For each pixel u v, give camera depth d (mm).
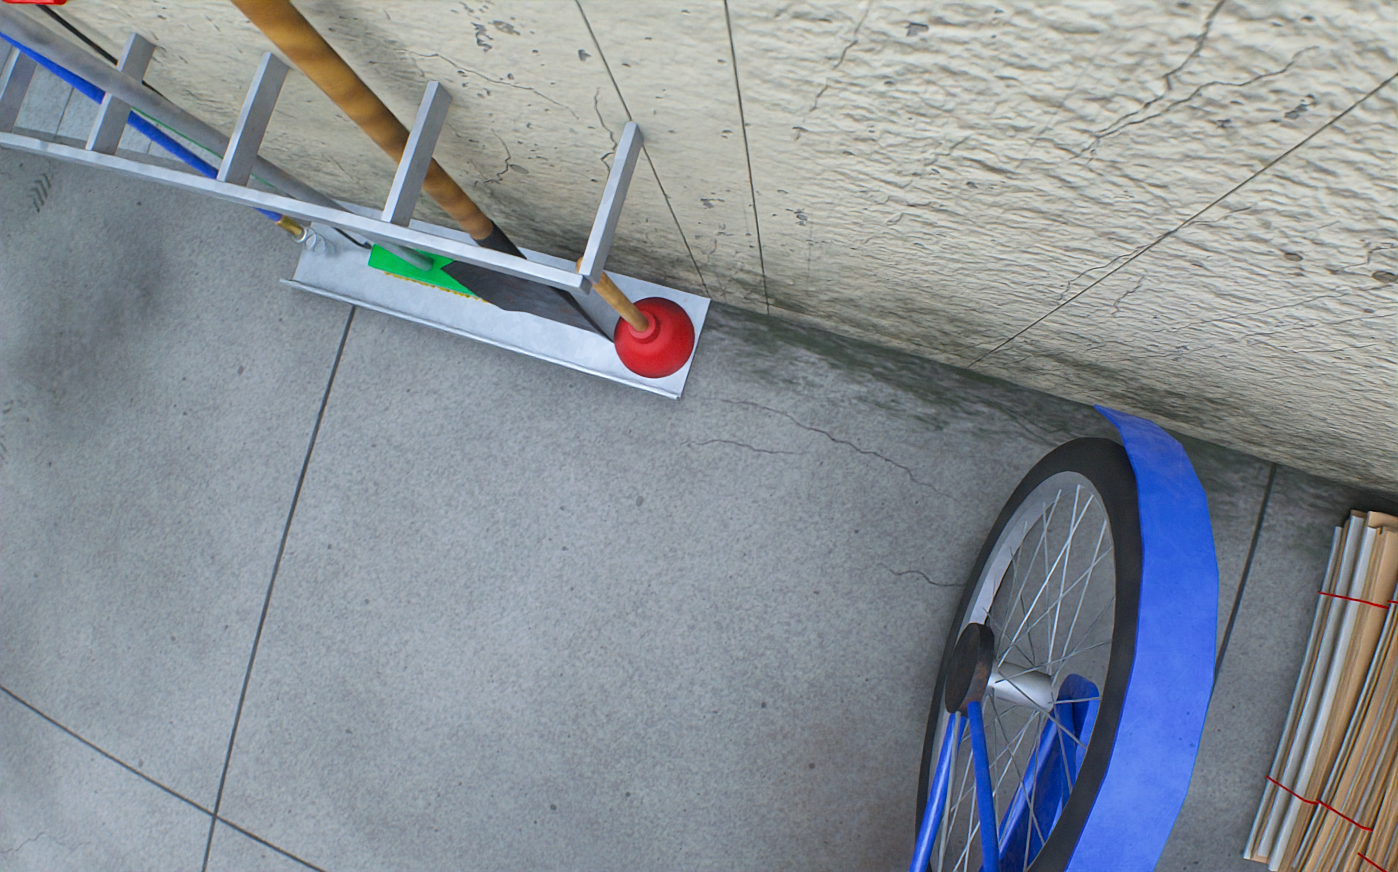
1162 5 298
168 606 1341
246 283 1359
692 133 601
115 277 1410
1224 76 326
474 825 1227
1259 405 824
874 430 1175
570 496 1240
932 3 354
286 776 1283
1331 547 1058
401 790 1250
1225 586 1081
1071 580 1117
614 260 1154
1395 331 507
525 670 1232
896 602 1153
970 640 848
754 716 1173
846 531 1171
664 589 1207
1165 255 539
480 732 1236
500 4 480
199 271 1378
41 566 1395
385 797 1253
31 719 1380
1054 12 329
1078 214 525
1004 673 826
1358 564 985
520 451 1258
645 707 1199
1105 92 375
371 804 1256
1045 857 583
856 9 378
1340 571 1020
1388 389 623
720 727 1180
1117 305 676
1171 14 301
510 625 1240
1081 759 777
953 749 777
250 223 1367
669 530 1212
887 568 1159
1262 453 1050
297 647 1295
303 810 1275
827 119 509
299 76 724
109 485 1379
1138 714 525
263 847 1282
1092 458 766
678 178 714
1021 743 1111
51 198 1453
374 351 1310
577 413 1248
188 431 1358
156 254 1397
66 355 1417
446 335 1291
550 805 1211
